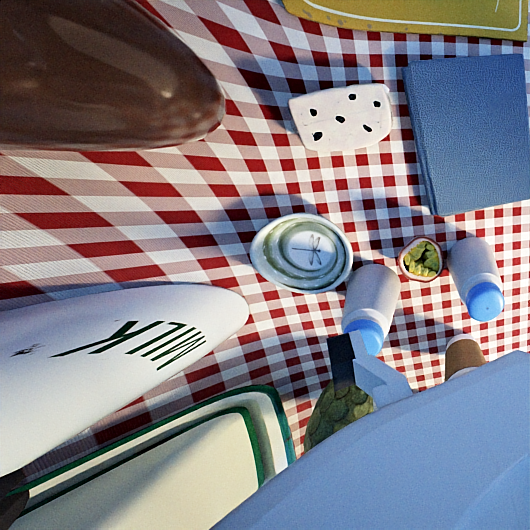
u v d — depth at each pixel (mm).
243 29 254
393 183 329
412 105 292
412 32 281
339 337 125
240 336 332
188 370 332
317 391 384
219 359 335
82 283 291
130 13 213
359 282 318
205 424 346
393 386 111
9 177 266
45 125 205
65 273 287
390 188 329
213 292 300
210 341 291
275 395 351
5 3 190
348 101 266
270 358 350
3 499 105
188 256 295
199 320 284
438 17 283
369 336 262
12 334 263
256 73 262
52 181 268
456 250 359
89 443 336
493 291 289
